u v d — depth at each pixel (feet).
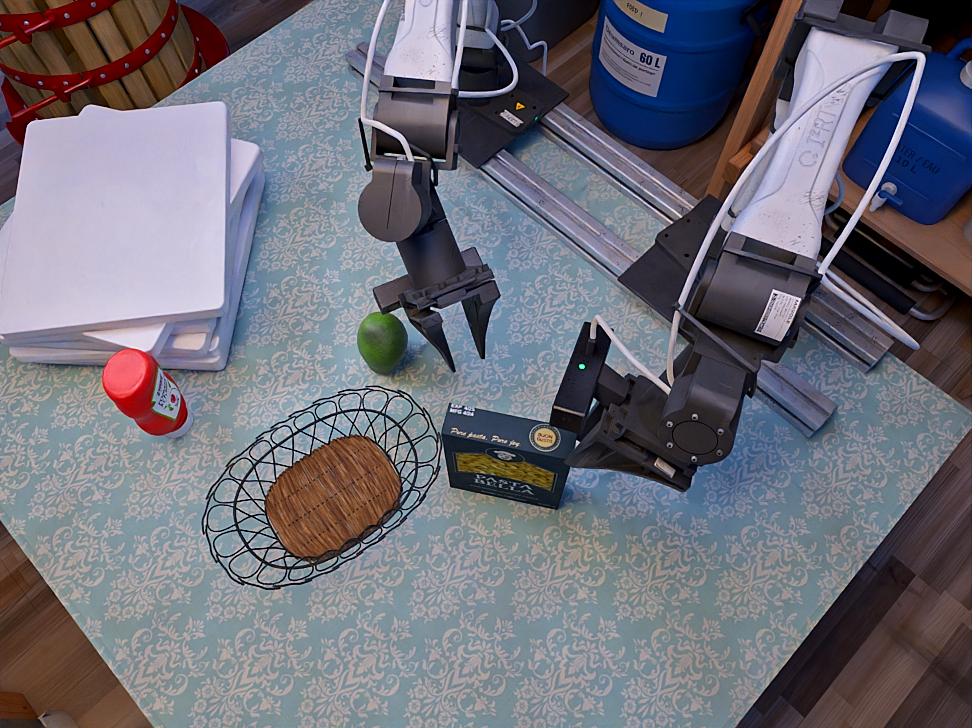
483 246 3.596
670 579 2.947
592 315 3.435
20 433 3.229
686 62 5.998
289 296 3.494
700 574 2.954
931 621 5.287
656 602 2.912
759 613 2.891
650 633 2.866
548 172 3.773
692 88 6.248
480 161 3.614
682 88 6.240
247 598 2.936
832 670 5.162
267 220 3.672
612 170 3.639
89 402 3.285
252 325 3.433
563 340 3.384
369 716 2.758
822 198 1.879
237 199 3.276
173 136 3.302
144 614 2.915
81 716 5.097
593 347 2.283
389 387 3.298
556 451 2.512
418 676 2.812
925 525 5.565
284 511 3.057
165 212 3.135
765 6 5.876
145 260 3.038
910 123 4.949
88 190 3.186
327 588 2.948
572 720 2.745
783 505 3.063
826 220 6.527
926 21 1.880
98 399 3.291
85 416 3.258
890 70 2.003
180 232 3.093
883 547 5.502
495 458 2.652
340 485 3.119
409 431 3.213
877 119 5.135
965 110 4.740
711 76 6.173
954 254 5.332
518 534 3.027
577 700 2.772
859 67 1.767
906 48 1.898
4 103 7.367
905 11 5.895
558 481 2.728
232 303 3.341
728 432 1.864
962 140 4.777
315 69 4.077
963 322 6.256
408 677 2.811
